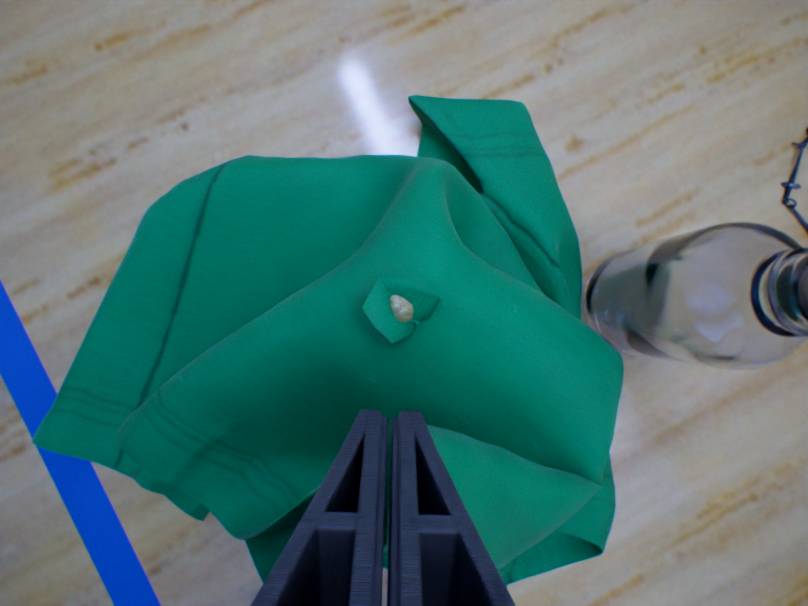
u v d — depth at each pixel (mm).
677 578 206
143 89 204
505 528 140
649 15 211
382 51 207
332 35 207
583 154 209
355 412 165
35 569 198
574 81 210
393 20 208
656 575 206
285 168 183
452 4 209
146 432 171
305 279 192
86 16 204
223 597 200
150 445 172
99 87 203
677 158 210
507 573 190
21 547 198
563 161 209
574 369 155
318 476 178
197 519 191
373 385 155
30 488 199
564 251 193
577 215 208
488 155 192
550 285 188
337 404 162
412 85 207
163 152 204
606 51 210
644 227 209
